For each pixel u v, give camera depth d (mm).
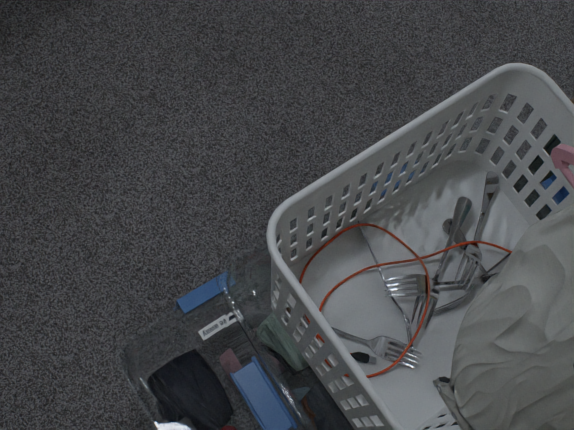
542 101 1255
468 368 938
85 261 1832
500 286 880
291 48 2112
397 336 1284
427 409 1252
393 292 1308
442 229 1360
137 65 2021
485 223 1378
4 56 1969
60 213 1860
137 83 2004
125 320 1803
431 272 1331
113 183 1906
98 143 1934
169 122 1983
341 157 2029
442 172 1397
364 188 1233
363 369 1257
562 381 803
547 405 837
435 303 1310
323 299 1274
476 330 913
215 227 1912
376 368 1261
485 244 1364
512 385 868
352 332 1274
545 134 1279
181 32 2074
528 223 1391
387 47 2163
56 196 1872
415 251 1339
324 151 2027
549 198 1330
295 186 1982
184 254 1877
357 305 1290
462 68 2181
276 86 2067
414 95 2127
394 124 2087
